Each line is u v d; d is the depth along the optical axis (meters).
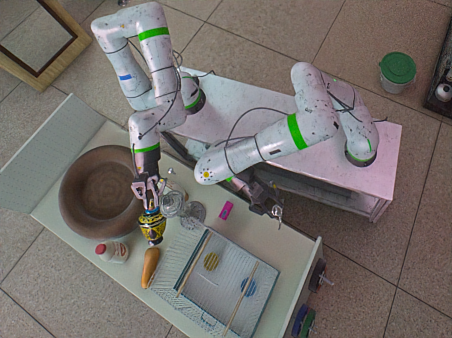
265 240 1.521
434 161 2.364
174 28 3.126
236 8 3.224
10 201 1.520
